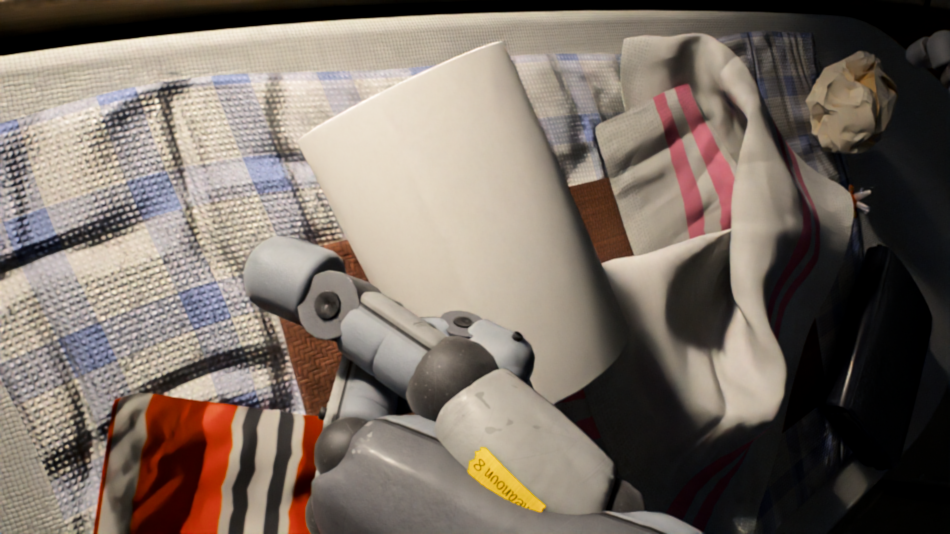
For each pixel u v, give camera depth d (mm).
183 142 225
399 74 272
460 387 126
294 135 247
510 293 206
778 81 425
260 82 241
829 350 444
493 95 202
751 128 334
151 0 227
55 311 201
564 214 217
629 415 324
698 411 325
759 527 392
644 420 327
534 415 121
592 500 113
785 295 377
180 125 225
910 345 457
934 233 566
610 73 338
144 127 218
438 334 134
